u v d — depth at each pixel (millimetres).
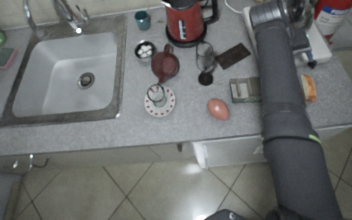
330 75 793
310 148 278
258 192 1304
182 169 1435
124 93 869
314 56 777
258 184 1328
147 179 1429
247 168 1386
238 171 1384
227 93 811
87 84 1105
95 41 1113
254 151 1003
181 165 1450
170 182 1401
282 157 279
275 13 471
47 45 1119
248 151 992
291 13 731
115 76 918
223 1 1081
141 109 821
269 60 396
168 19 895
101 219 1333
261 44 432
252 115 753
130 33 1046
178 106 808
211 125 753
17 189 1471
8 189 1412
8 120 866
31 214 1395
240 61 879
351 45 1772
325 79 787
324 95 755
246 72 848
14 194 1441
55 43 1111
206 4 1066
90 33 1079
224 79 844
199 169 1422
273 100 344
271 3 485
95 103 1038
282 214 223
